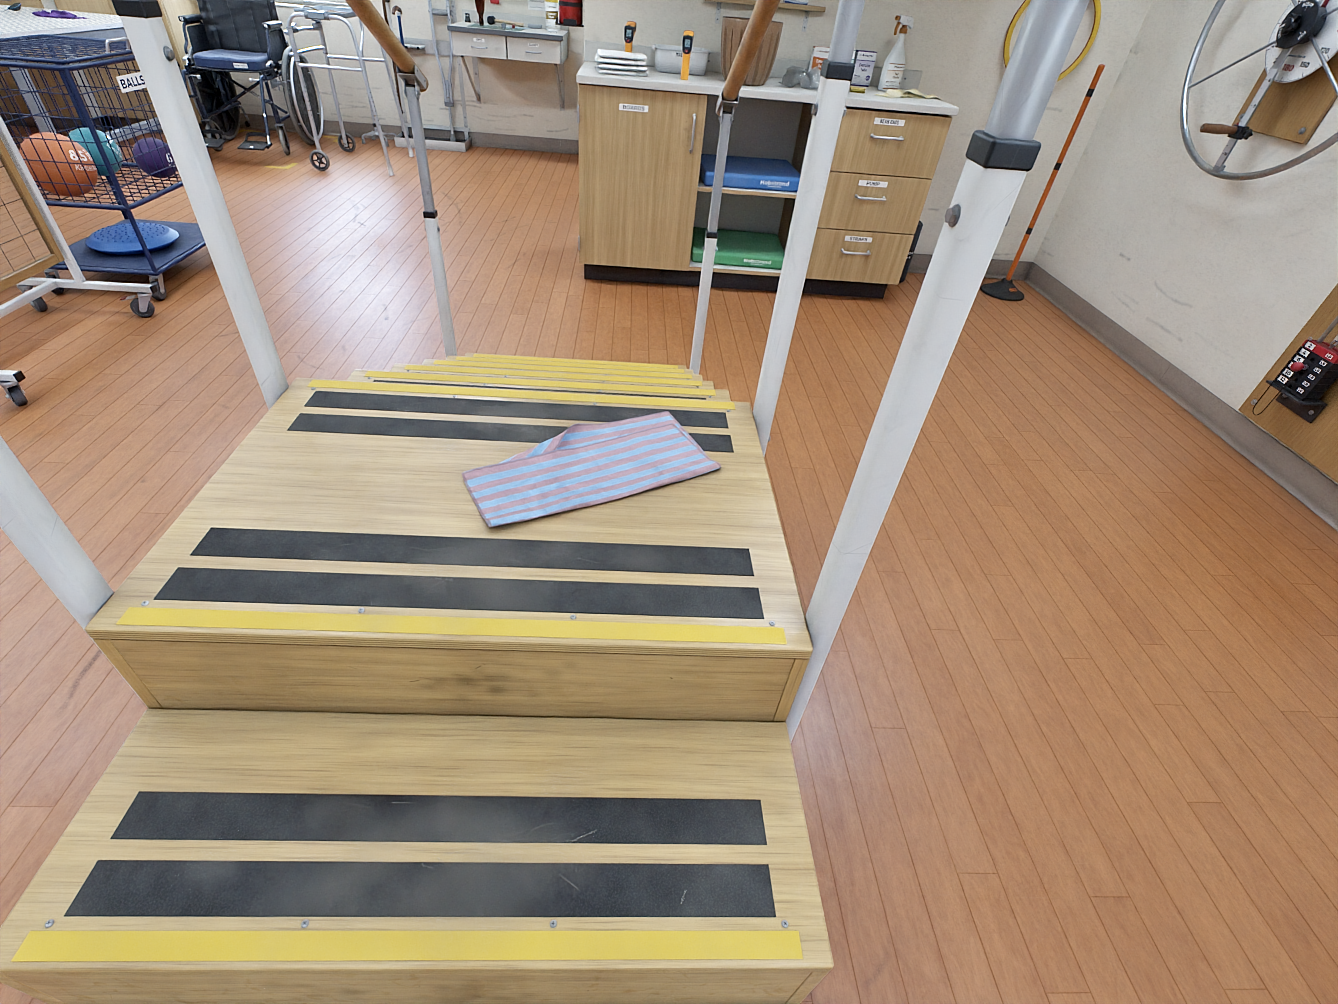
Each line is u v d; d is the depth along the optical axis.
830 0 2.790
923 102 2.648
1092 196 3.129
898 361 0.535
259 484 0.863
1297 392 2.046
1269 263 2.253
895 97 2.692
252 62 4.131
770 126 3.079
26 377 2.099
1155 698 1.444
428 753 0.747
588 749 0.766
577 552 0.808
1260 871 1.163
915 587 1.659
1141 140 2.843
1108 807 1.236
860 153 2.723
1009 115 0.402
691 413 1.086
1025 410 2.440
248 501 0.836
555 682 0.750
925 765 1.275
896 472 0.584
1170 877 1.143
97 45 2.416
